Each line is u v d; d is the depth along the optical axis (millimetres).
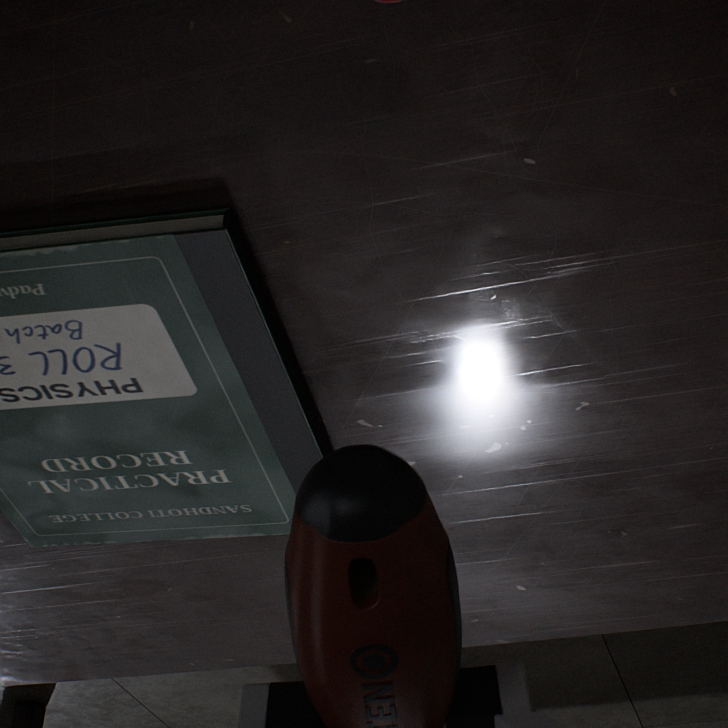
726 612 934
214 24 542
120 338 691
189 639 1011
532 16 530
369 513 200
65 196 627
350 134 587
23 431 766
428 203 619
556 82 557
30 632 1018
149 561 913
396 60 552
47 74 567
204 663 1045
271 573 918
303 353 716
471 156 594
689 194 606
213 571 920
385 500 201
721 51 539
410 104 571
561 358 708
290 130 587
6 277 656
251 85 567
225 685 3393
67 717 3636
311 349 713
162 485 806
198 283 652
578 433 764
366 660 210
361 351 712
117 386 726
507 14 530
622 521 840
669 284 656
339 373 729
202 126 587
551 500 823
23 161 610
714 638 3047
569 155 590
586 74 553
